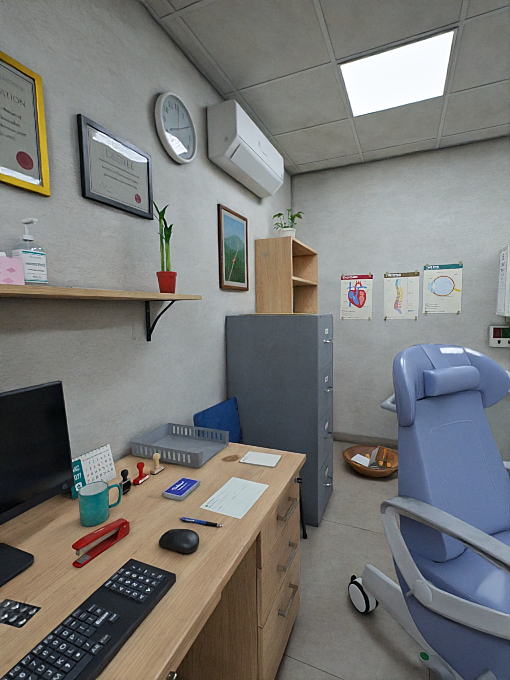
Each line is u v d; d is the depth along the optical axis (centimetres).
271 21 161.1
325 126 252.9
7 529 99.1
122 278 143.2
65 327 119.9
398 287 313.5
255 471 130.6
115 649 62.3
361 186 318.5
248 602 110.9
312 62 187.7
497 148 276.2
